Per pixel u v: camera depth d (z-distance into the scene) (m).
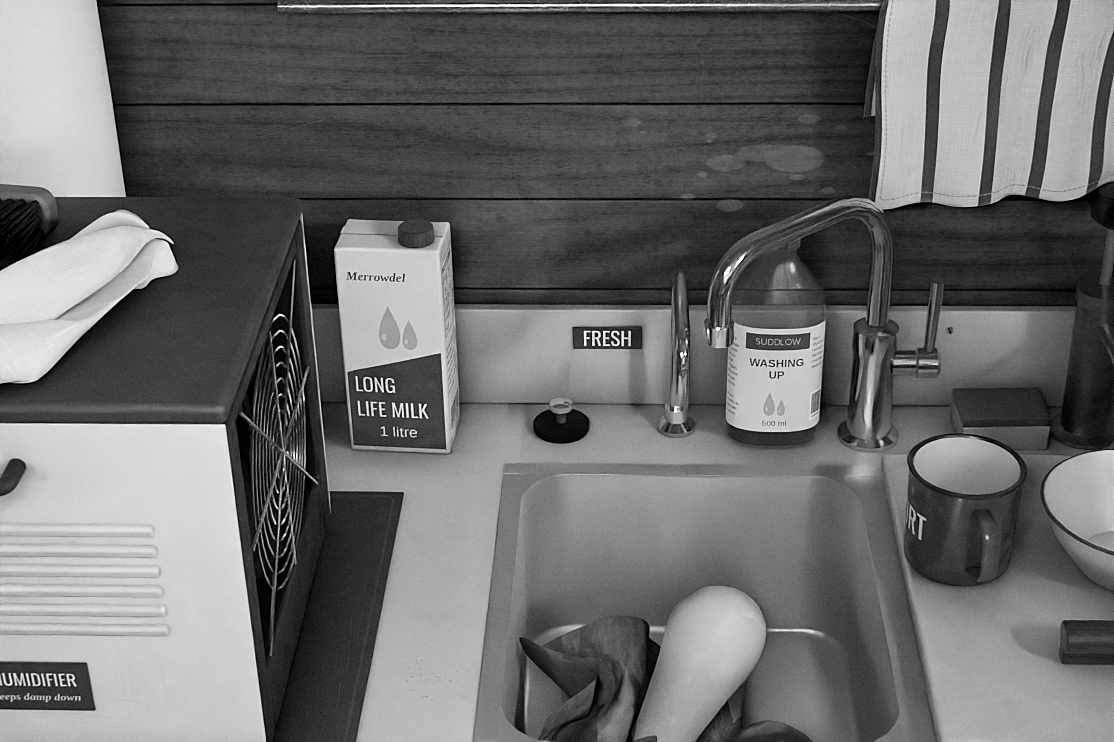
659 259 1.614
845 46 1.507
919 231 1.590
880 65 1.456
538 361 1.656
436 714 1.318
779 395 1.577
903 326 1.622
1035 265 1.602
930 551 1.397
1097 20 1.429
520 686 1.548
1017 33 1.440
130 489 1.141
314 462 1.447
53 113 1.423
